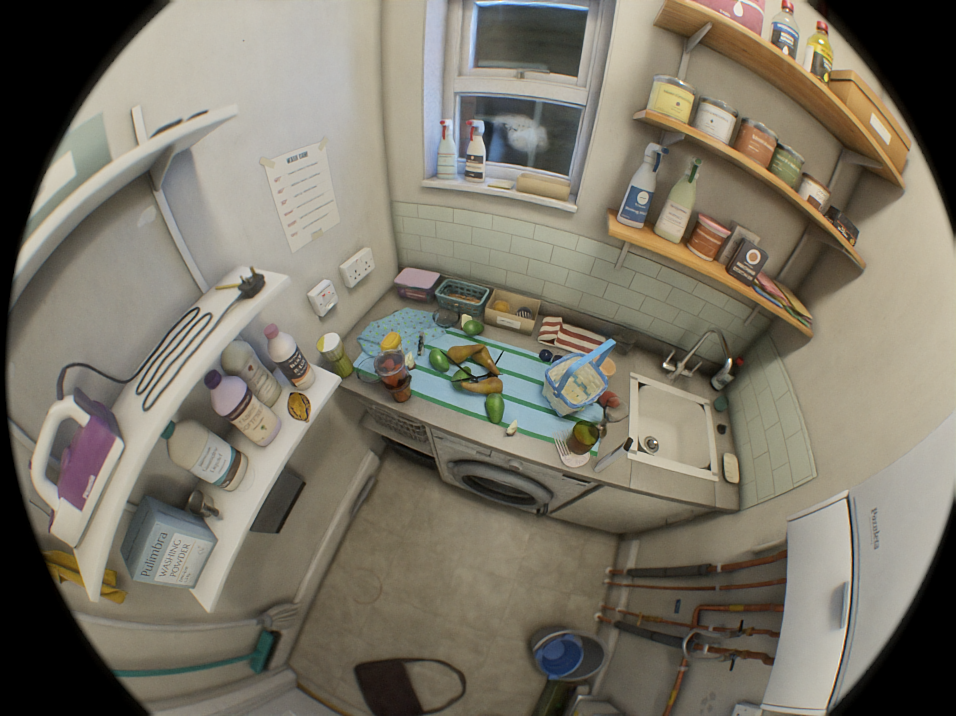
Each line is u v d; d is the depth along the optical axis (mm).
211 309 343
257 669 423
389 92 573
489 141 2294
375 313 1043
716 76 268
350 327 974
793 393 524
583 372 852
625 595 992
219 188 314
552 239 847
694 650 399
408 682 749
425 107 612
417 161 764
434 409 801
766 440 600
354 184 703
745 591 407
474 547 1287
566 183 770
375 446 1465
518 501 1174
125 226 144
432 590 1119
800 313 477
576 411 830
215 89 163
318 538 1034
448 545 1283
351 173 668
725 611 429
